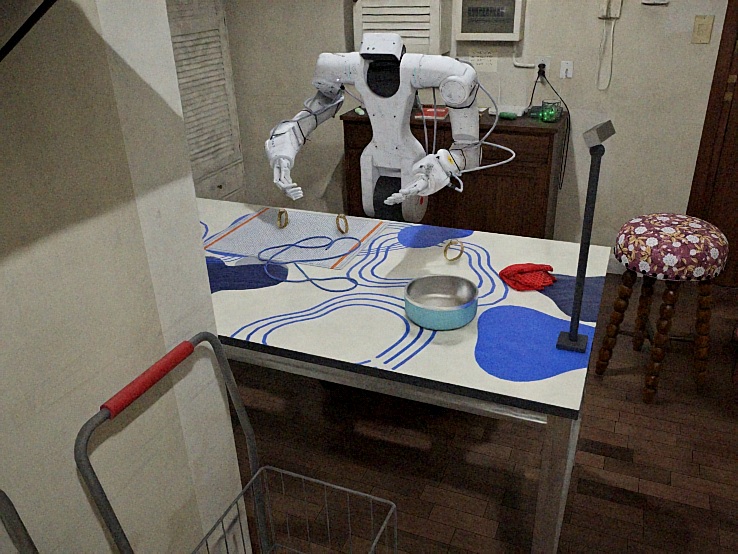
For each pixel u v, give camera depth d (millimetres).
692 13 2850
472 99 1983
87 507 1042
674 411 2409
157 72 1042
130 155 1014
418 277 1532
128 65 982
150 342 1125
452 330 1442
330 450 2272
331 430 2370
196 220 1194
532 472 2144
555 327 1440
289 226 2047
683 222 2307
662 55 2966
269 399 2553
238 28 3755
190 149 3575
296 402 2530
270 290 1649
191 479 1305
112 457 1079
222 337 1455
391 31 3202
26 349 887
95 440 1036
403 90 1999
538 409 1206
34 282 882
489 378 1271
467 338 1409
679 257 2186
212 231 2036
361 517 1990
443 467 2178
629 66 3039
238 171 4035
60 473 977
